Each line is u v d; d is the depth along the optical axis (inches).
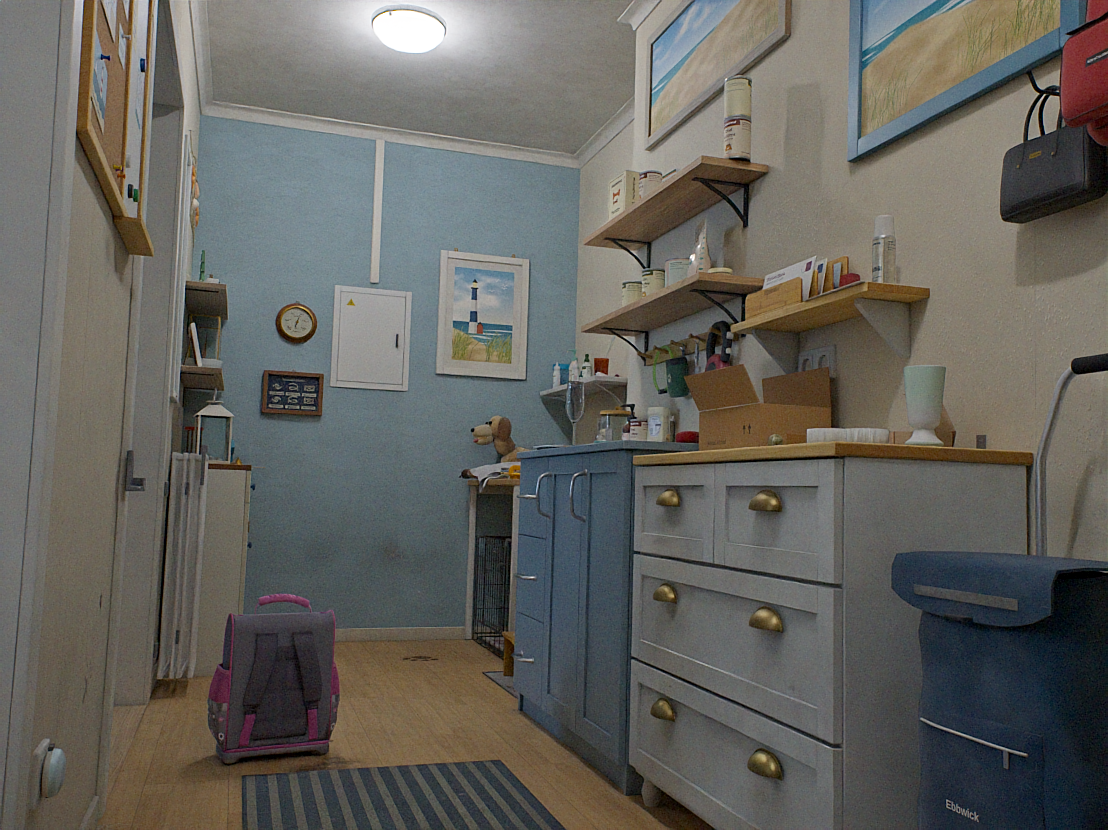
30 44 50.02
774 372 100.01
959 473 65.24
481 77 164.77
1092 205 63.71
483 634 189.48
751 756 69.04
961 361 74.24
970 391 73.16
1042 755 49.15
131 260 85.86
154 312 128.81
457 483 190.30
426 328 190.40
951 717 54.45
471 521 189.15
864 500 62.83
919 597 57.06
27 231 49.39
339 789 92.08
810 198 95.40
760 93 106.06
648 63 134.72
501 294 195.09
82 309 61.60
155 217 129.63
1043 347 66.83
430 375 190.04
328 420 183.47
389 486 186.18
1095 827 48.03
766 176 103.79
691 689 79.93
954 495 65.00
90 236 63.24
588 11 141.44
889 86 83.80
